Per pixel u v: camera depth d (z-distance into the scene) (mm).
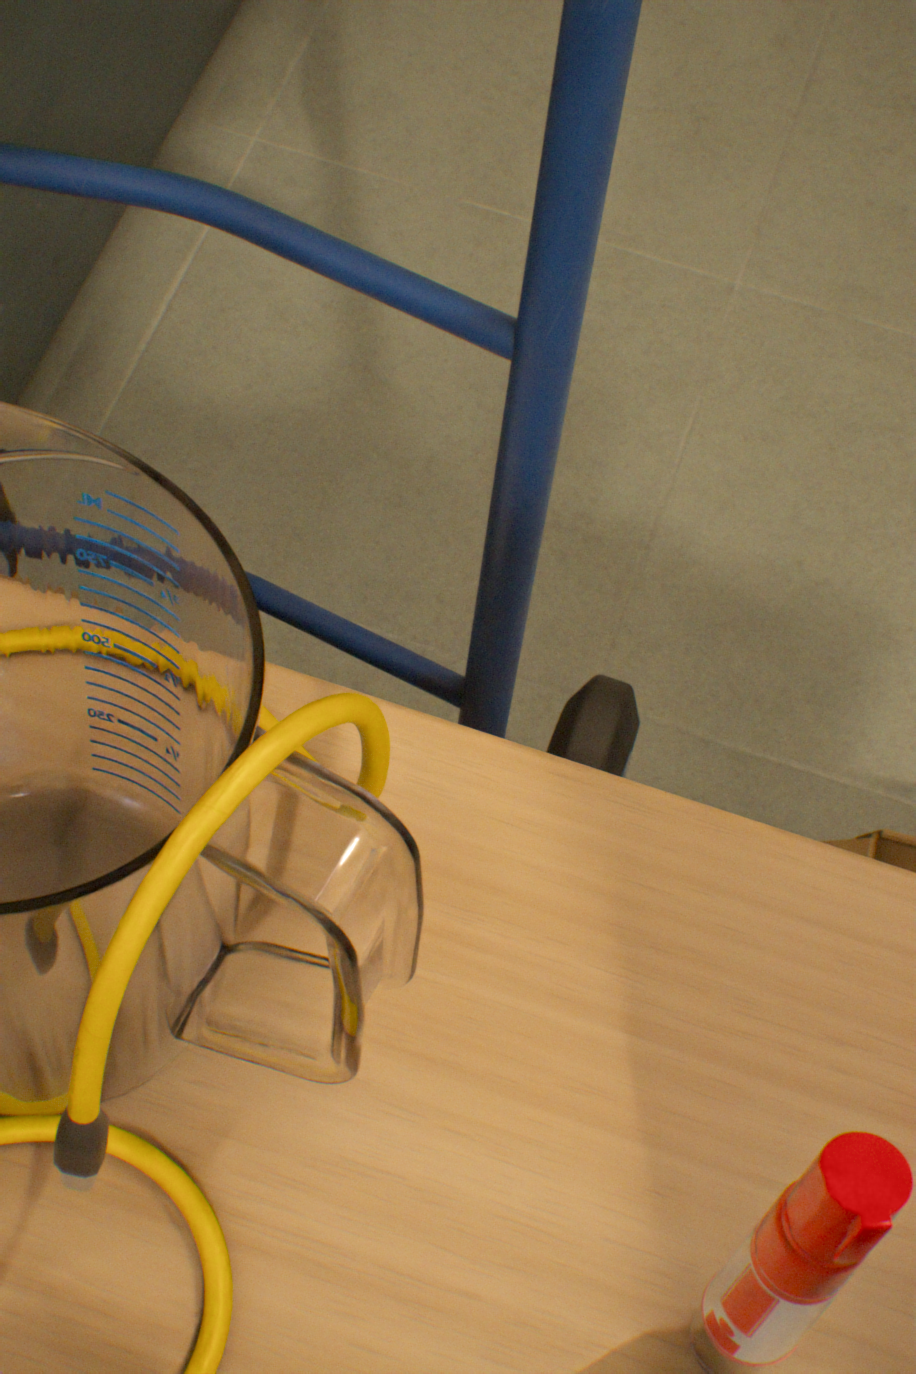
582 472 1561
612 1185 526
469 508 1537
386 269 840
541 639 1484
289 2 1791
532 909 563
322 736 585
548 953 557
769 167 1732
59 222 1514
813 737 1459
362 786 502
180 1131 525
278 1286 508
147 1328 500
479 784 581
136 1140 517
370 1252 513
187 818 408
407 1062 539
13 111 1370
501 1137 530
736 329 1641
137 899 408
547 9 1809
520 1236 518
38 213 1469
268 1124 528
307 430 1563
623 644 1487
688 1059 544
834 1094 542
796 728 1462
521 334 815
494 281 1649
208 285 1627
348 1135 528
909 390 1622
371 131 1721
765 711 1467
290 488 1535
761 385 1615
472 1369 501
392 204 1682
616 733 1223
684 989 554
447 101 1745
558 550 1524
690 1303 513
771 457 1580
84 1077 432
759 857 576
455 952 555
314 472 1544
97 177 856
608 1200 524
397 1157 526
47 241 1503
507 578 949
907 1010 556
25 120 1394
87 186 858
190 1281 507
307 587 1492
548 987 552
